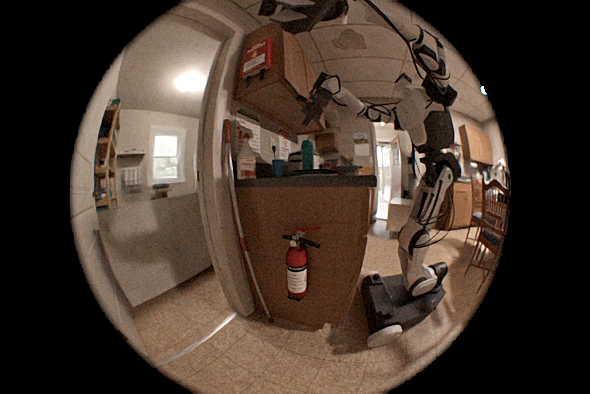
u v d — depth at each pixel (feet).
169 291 2.186
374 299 1.790
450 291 0.994
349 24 1.582
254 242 2.106
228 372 0.583
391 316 1.150
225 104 1.761
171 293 2.149
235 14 0.972
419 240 1.277
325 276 1.634
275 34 1.391
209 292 2.711
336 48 3.076
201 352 0.838
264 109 2.661
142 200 4.723
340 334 1.558
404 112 1.385
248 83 1.698
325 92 1.605
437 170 1.208
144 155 4.634
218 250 1.989
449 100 0.484
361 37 2.077
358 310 2.087
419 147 1.415
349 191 1.393
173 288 2.375
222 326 1.711
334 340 1.439
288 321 2.077
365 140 7.277
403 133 10.119
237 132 2.164
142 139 4.279
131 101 2.287
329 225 1.538
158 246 2.307
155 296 1.716
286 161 3.915
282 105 2.537
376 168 7.207
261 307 2.413
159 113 4.893
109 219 1.045
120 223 1.370
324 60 3.972
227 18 0.912
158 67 1.748
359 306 2.199
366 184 1.299
